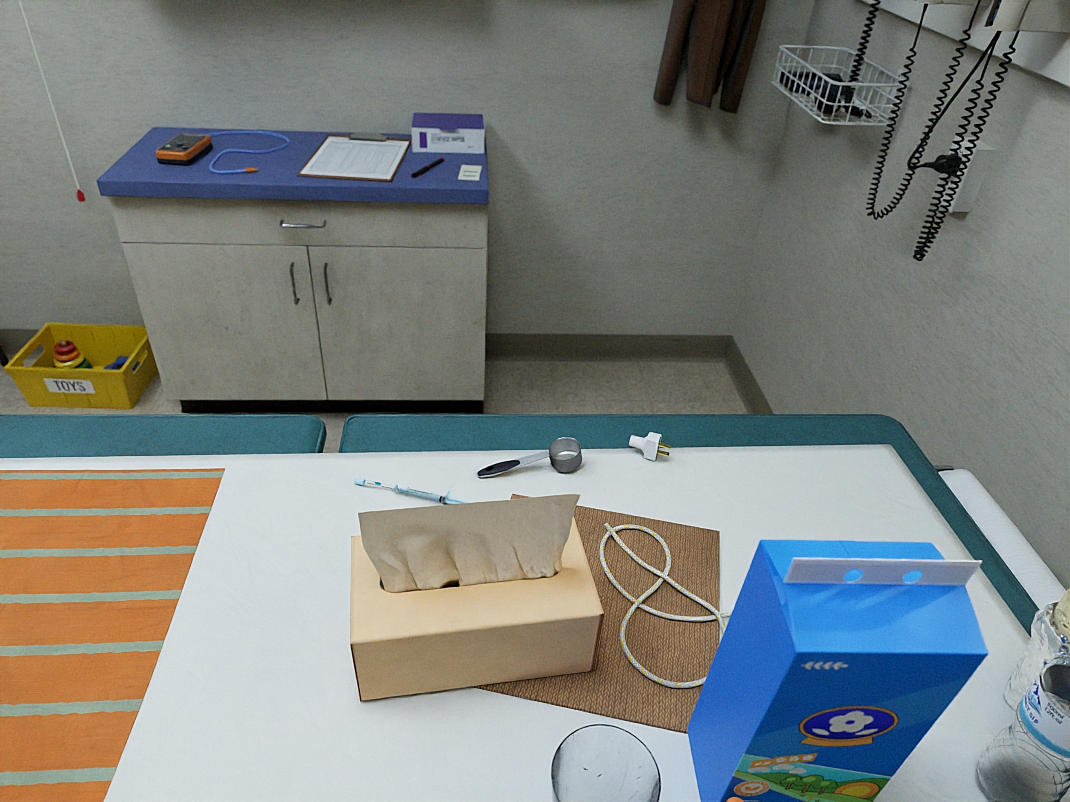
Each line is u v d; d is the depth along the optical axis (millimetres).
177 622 779
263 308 1986
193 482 943
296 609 799
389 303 2001
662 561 872
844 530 932
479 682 728
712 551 888
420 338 2071
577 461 982
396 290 1979
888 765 567
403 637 667
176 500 916
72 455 973
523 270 2381
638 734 705
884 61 1642
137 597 800
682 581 849
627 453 1030
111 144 2072
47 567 826
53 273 2286
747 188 2265
